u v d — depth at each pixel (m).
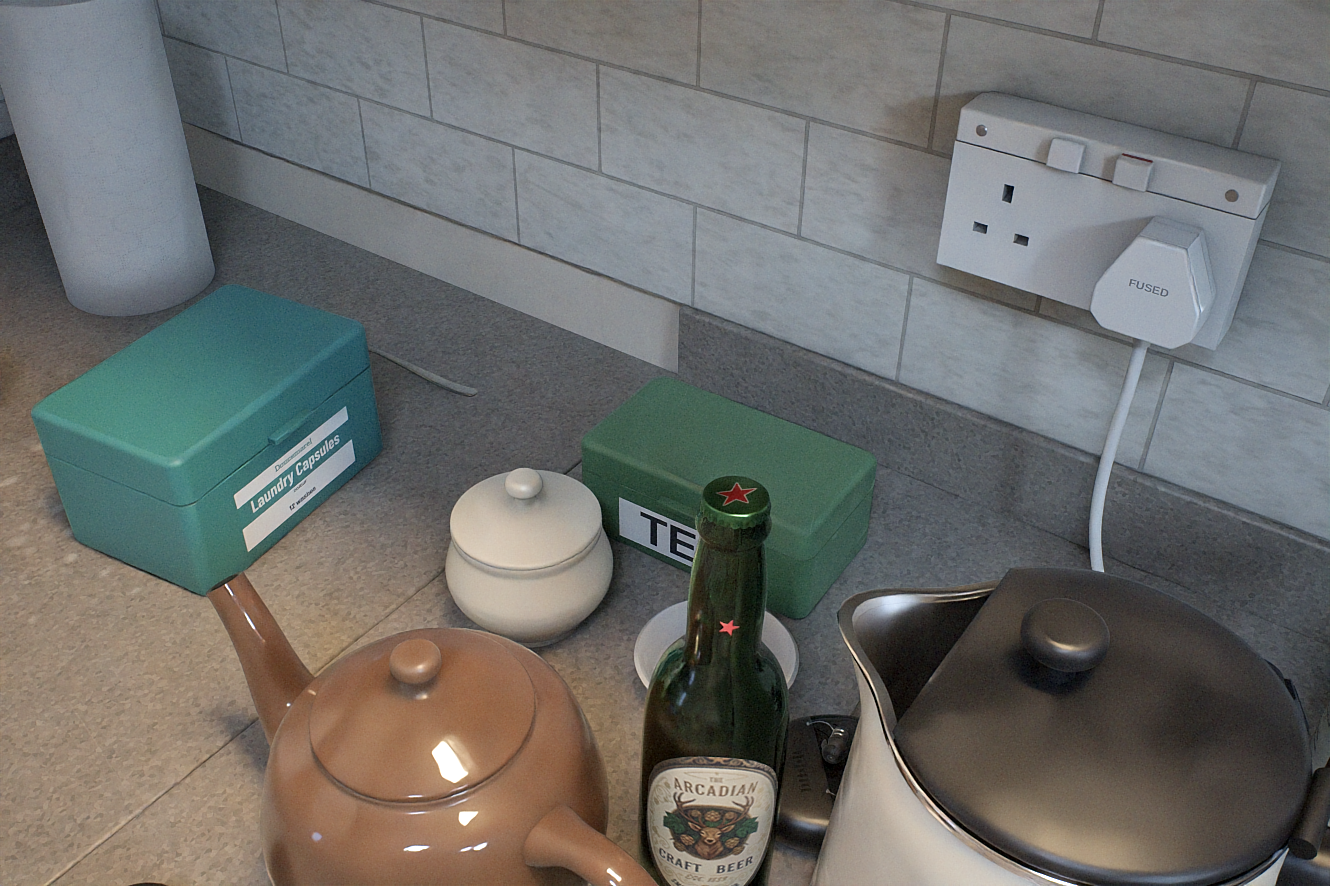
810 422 0.820
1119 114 0.611
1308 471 0.644
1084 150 0.591
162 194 0.907
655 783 0.484
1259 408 0.642
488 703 0.477
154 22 0.867
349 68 0.921
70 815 0.586
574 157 0.834
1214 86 0.579
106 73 0.840
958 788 0.334
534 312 0.947
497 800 0.462
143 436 0.662
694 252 0.814
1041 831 0.323
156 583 0.711
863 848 0.377
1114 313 0.596
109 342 0.912
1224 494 0.678
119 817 0.585
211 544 0.685
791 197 0.748
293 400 0.713
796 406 0.820
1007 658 0.368
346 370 0.749
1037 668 0.361
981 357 0.726
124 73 0.849
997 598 0.392
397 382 0.874
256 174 1.069
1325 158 0.566
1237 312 0.625
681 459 0.700
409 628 0.685
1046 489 0.737
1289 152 0.574
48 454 0.697
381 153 0.947
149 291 0.935
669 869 0.504
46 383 0.870
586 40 0.780
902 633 0.410
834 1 0.669
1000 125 0.612
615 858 0.452
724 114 0.747
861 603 0.400
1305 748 0.347
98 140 0.861
